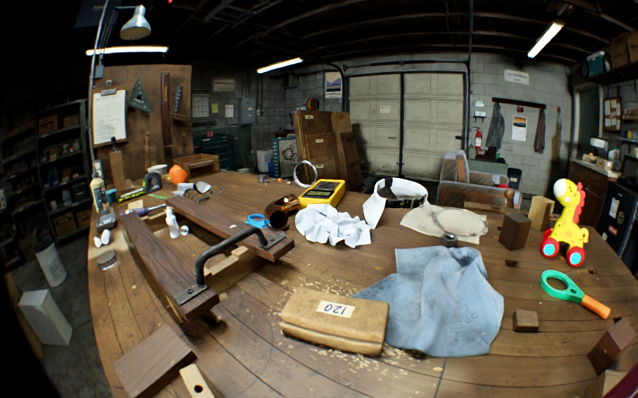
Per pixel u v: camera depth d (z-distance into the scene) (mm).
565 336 137
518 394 100
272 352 183
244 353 174
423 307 221
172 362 121
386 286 286
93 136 583
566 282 219
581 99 2136
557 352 123
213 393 97
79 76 1156
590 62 1339
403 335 207
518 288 250
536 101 2857
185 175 790
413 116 4046
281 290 284
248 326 213
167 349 134
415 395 134
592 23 982
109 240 312
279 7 2163
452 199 1858
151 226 388
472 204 600
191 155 1116
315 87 4937
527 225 337
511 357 147
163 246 269
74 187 1264
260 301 258
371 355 186
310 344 199
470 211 541
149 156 919
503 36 2231
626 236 710
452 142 3809
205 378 112
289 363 172
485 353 162
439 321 213
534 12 1481
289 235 444
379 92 4242
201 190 707
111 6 579
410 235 444
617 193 905
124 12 944
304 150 2426
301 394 138
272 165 2800
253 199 650
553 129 2795
